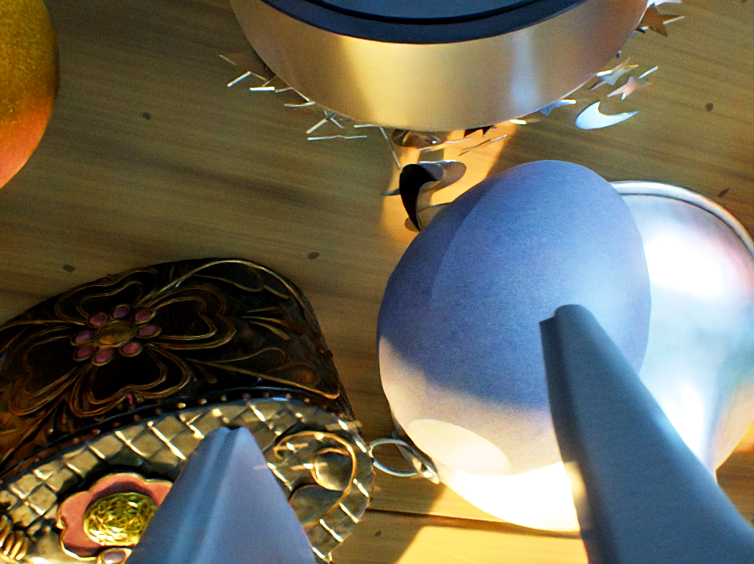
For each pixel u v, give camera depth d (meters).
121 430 0.260
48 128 0.278
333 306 0.328
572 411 0.065
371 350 0.340
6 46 0.219
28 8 0.228
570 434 0.064
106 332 0.283
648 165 0.330
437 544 0.393
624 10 0.211
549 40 0.201
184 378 0.269
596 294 0.259
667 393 0.314
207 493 0.075
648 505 0.055
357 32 0.197
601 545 0.055
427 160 0.310
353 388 0.346
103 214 0.294
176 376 0.270
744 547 0.050
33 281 0.299
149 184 0.292
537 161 0.290
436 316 0.259
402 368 0.265
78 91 0.274
